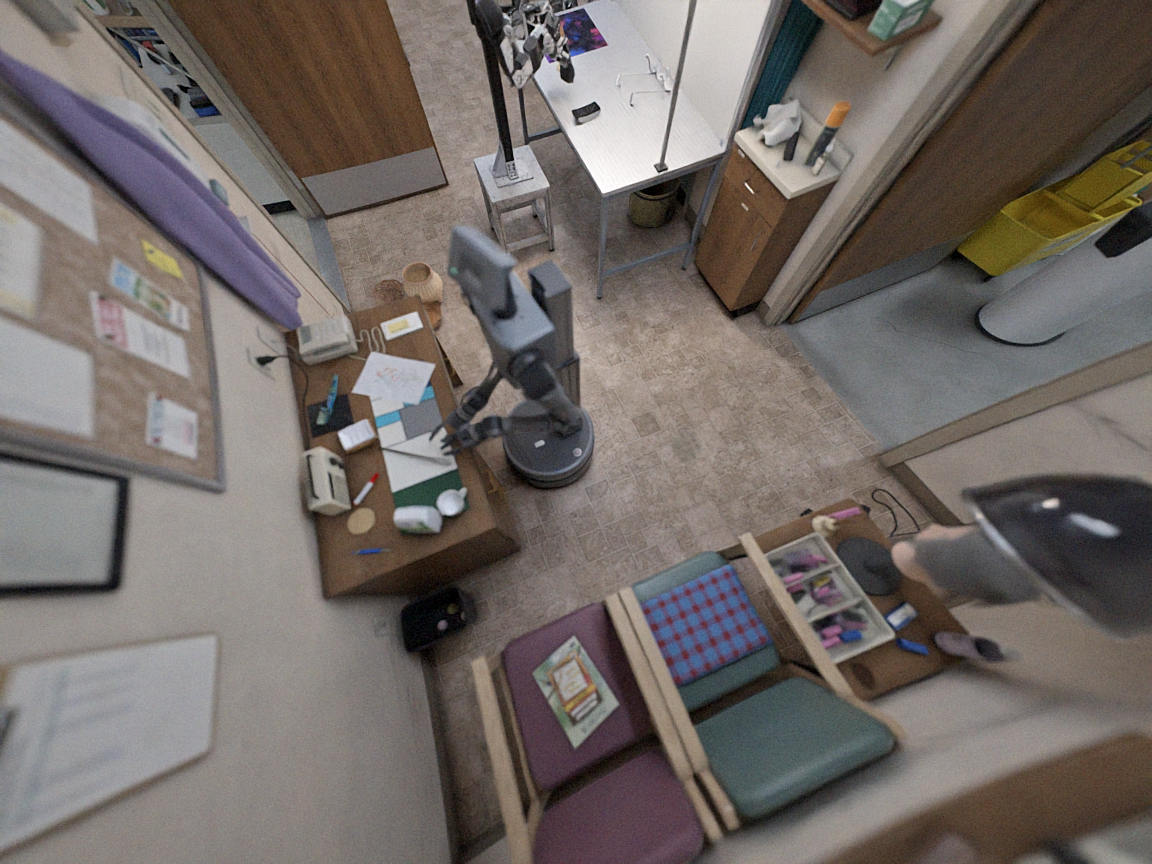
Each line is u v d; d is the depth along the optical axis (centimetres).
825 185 188.5
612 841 101.7
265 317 164.2
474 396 134.6
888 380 239.8
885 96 165.9
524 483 219.5
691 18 162.4
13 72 106.0
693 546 202.9
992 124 170.8
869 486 213.8
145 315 108.9
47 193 102.9
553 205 313.8
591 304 272.1
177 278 126.0
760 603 191.4
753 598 192.4
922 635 136.5
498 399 242.7
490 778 168.1
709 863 97.8
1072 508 87.9
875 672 132.3
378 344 168.9
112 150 116.6
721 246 239.2
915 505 209.3
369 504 139.8
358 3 237.4
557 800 157.9
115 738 71.7
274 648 104.4
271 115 257.5
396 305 177.6
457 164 335.8
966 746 102.8
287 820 95.1
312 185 290.8
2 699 63.7
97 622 75.0
